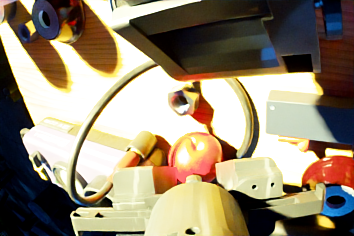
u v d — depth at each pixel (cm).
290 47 7.6
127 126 36.3
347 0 16.7
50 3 25.8
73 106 39.5
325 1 7.4
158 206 13.9
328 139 21.6
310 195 15.9
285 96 22.5
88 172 34.4
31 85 42.1
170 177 22.2
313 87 22.1
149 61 24.2
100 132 38.3
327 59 20.1
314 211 15.2
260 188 15.8
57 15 26.3
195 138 27.6
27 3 31.5
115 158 33.4
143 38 8.3
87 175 35.0
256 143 28.4
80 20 28.3
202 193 13.4
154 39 8.7
